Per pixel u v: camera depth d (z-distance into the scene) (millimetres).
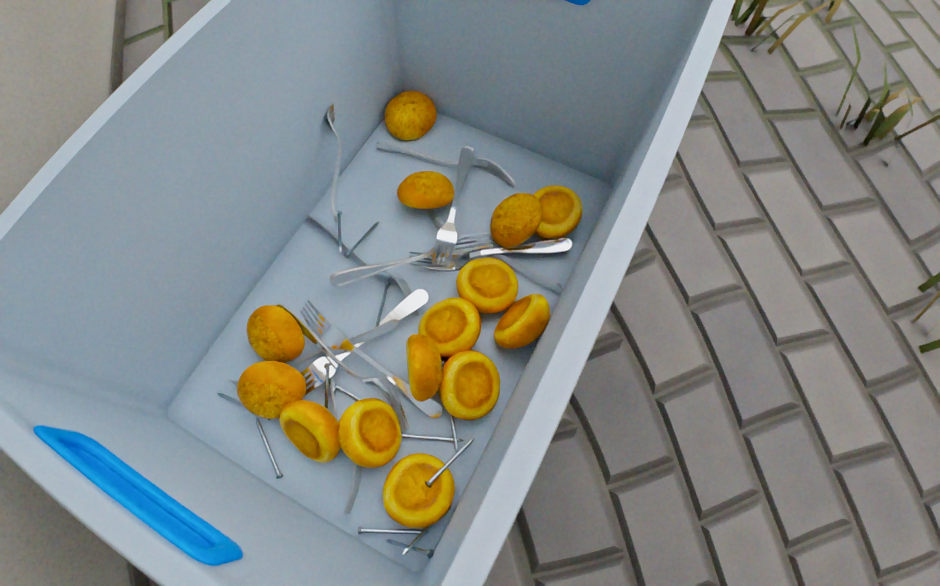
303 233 662
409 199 634
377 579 404
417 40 642
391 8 615
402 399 575
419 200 630
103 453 308
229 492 413
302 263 645
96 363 441
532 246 635
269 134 531
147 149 398
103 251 400
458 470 545
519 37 564
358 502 531
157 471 351
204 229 504
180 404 571
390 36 653
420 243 657
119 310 443
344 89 619
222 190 503
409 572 491
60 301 379
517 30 557
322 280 635
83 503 247
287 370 527
